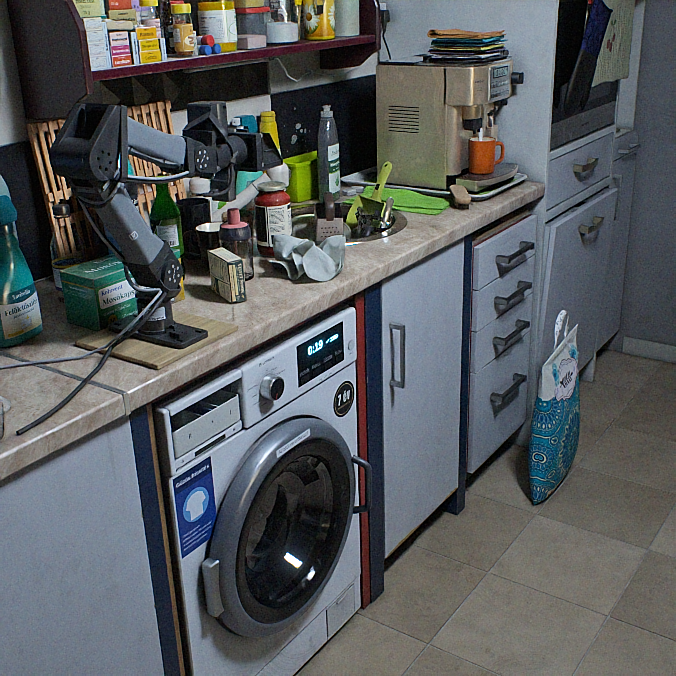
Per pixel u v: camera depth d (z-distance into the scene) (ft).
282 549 6.663
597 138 9.798
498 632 7.182
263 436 5.834
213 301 5.831
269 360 5.643
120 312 5.460
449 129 8.114
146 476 4.919
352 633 7.224
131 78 6.718
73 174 4.475
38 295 6.054
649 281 11.773
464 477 8.700
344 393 6.525
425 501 8.036
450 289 7.609
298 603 6.294
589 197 10.068
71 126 4.580
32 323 5.292
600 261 10.541
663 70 10.795
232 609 5.645
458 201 7.805
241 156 5.567
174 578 5.416
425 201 8.142
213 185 5.576
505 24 8.481
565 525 8.533
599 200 9.921
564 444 8.809
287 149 8.418
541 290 9.296
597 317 11.039
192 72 7.228
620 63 9.393
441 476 8.221
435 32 8.090
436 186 8.383
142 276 5.090
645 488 9.094
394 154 8.529
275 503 6.966
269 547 6.744
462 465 8.599
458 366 8.055
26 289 5.213
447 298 7.595
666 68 10.767
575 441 9.151
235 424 5.542
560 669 6.782
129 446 4.753
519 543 8.288
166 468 5.087
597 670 6.759
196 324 5.365
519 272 8.822
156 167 6.859
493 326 8.545
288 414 5.977
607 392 11.176
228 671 5.985
